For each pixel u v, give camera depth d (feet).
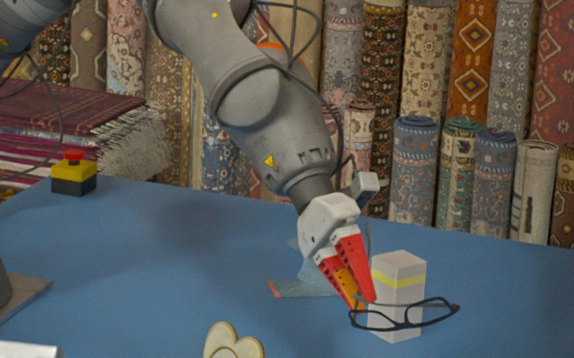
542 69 12.371
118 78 14.231
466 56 12.628
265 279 8.184
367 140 12.720
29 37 7.037
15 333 7.304
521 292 8.182
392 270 7.343
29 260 8.265
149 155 13.091
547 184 12.190
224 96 6.000
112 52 14.193
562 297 8.137
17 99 13.100
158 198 9.416
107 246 8.545
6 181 12.681
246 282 8.127
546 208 12.273
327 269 6.041
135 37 14.136
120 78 14.225
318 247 6.075
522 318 7.824
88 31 14.216
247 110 5.971
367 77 12.857
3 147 12.614
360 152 12.733
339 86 13.131
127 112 12.963
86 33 14.222
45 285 7.820
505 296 8.114
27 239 8.583
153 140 13.120
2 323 7.411
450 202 12.484
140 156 13.010
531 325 7.738
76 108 12.900
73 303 7.713
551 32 12.218
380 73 12.810
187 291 7.958
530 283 8.319
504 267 8.544
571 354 7.400
